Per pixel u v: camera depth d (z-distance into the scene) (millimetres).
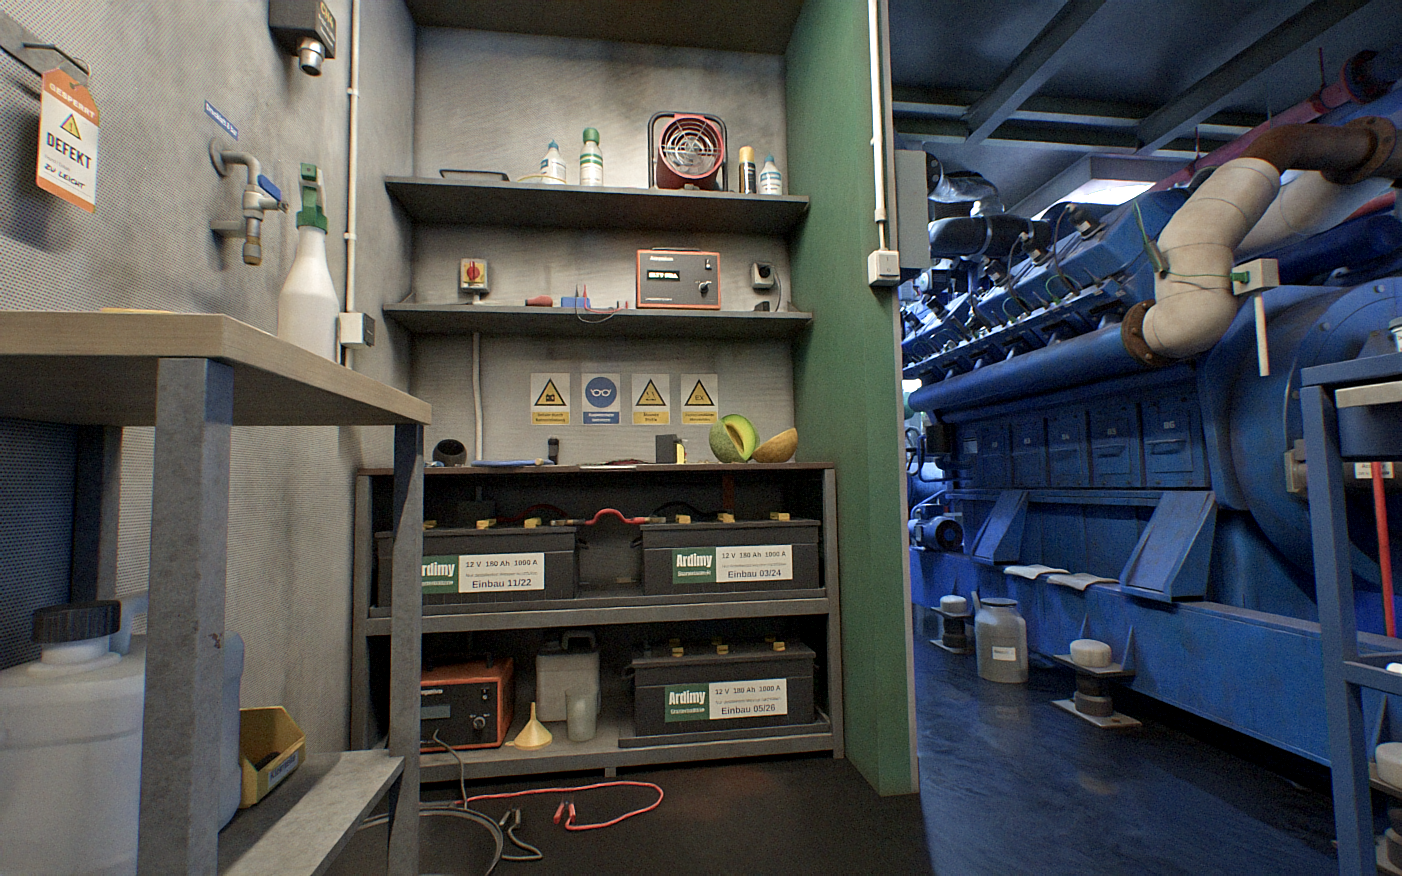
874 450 1551
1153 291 1825
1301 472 1573
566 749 1637
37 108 728
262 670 1176
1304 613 1806
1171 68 2783
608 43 2200
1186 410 1896
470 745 1633
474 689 1643
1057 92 2941
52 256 746
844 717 1727
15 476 698
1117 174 3537
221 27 1070
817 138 1917
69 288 769
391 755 800
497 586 1635
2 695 486
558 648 1893
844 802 1467
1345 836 782
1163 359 1721
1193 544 1770
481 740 1636
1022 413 2707
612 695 2048
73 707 493
